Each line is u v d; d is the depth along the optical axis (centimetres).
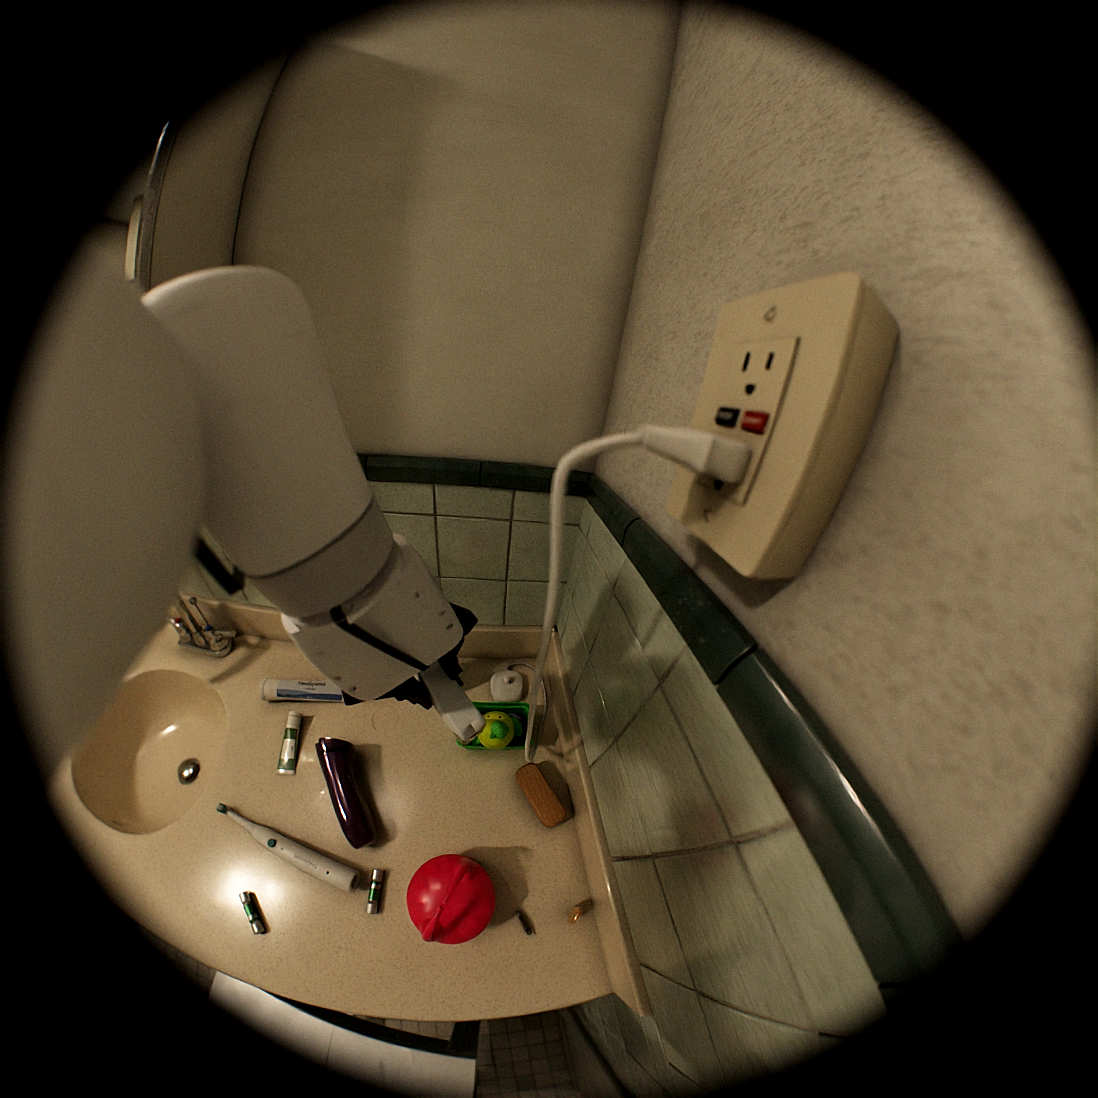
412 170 13.2
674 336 18.4
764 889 5.7
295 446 6.5
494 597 44.8
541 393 30.7
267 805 17.7
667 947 8.3
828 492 7.4
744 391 8.8
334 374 24.0
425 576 15.2
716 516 10.8
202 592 31.7
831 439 6.2
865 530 6.8
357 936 9.9
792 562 8.9
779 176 5.7
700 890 8.7
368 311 21.4
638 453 25.1
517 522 38.4
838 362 5.1
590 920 16.7
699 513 11.9
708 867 9.0
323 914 10.4
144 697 18.7
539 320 26.0
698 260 14.0
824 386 5.7
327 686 35.7
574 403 31.9
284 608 8.6
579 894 19.5
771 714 8.7
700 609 14.3
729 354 9.4
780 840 6.3
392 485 32.0
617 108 10.8
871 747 5.2
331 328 21.1
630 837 17.0
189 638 28.7
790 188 5.6
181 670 24.9
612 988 9.2
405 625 14.7
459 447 32.3
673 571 17.3
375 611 12.7
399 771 29.2
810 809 5.6
